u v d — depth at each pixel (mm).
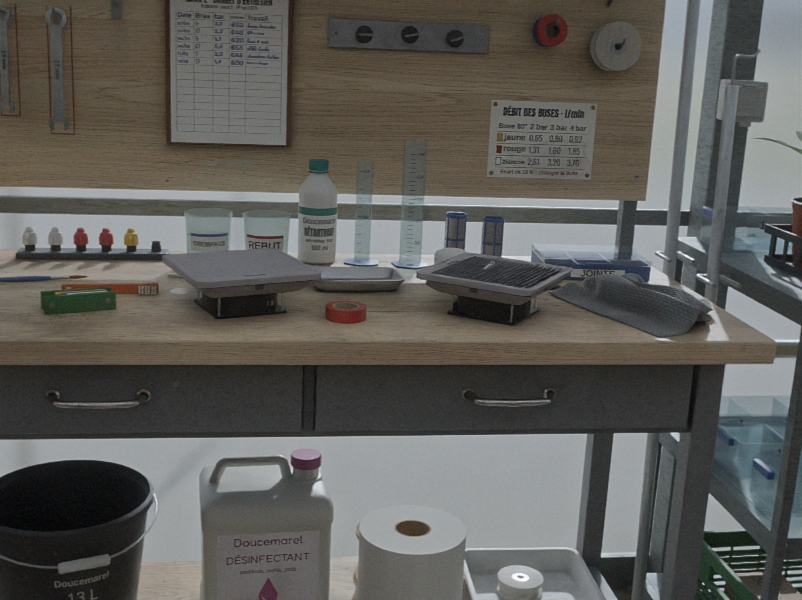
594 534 2158
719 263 1845
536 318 1613
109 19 1834
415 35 1869
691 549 1687
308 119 1927
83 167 1893
